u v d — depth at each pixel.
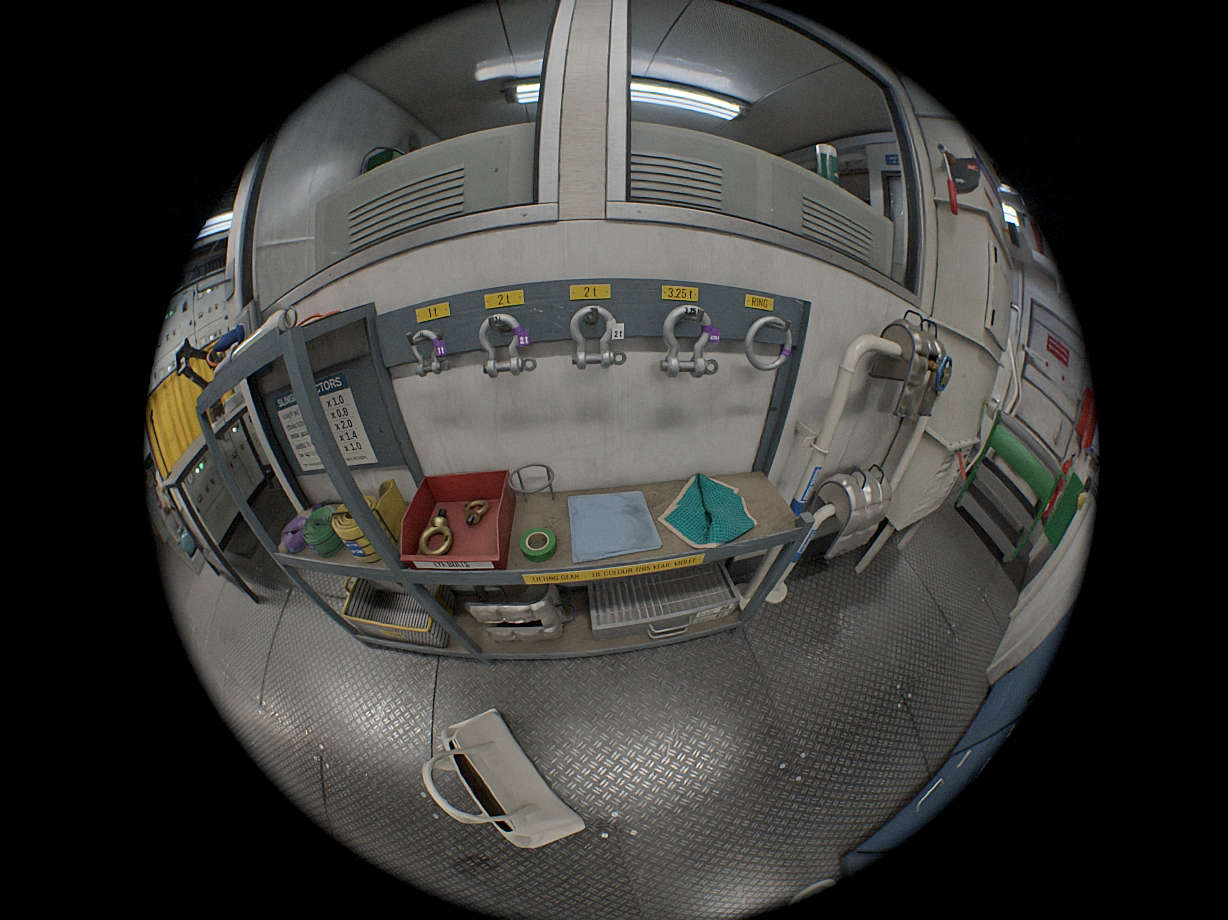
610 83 0.185
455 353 0.424
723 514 0.501
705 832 0.264
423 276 0.339
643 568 0.462
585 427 0.546
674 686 0.662
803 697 0.566
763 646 0.738
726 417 0.582
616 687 0.664
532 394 0.492
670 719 0.578
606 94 0.203
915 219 0.317
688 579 0.786
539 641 0.697
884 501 0.633
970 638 0.434
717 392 0.546
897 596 0.769
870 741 0.352
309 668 0.435
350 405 0.410
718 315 0.443
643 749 0.506
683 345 0.484
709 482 0.579
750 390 0.554
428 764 0.217
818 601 0.842
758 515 0.549
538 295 0.386
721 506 0.533
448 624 0.515
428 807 0.233
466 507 0.531
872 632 0.681
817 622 0.773
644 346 0.476
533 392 0.491
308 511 0.486
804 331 0.459
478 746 0.381
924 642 0.555
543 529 0.497
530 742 0.504
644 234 0.368
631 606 0.750
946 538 0.938
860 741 0.369
